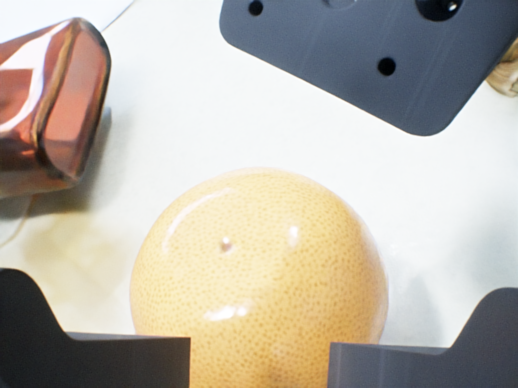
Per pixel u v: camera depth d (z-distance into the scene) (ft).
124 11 1.174
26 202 0.952
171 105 0.974
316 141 0.846
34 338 0.166
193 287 0.463
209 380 0.453
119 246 0.837
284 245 0.461
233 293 0.450
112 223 0.871
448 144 0.779
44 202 0.939
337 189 0.791
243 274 0.457
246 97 0.934
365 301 0.469
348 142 0.829
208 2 1.105
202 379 0.454
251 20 0.308
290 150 0.850
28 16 1.283
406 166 0.779
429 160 0.774
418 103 0.269
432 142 0.788
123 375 0.244
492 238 0.688
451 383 0.178
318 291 0.447
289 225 0.470
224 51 1.011
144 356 0.273
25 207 0.946
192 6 1.113
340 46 0.285
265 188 0.499
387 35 0.273
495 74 0.776
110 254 0.833
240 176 0.520
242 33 0.311
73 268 0.839
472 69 0.255
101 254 0.838
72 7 1.240
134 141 0.952
